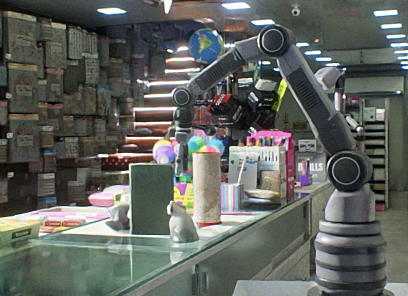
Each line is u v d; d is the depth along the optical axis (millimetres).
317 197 3171
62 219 2238
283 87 3380
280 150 2778
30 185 5390
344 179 1450
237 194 2535
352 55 9170
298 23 6325
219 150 2669
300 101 1504
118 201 2766
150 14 5739
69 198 5694
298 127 12336
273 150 2755
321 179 3601
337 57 9406
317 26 6525
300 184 3357
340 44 7949
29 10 5379
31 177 5403
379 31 6913
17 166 5222
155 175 1829
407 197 10623
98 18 5911
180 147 1676
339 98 1965
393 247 6209
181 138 1665
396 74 11701
